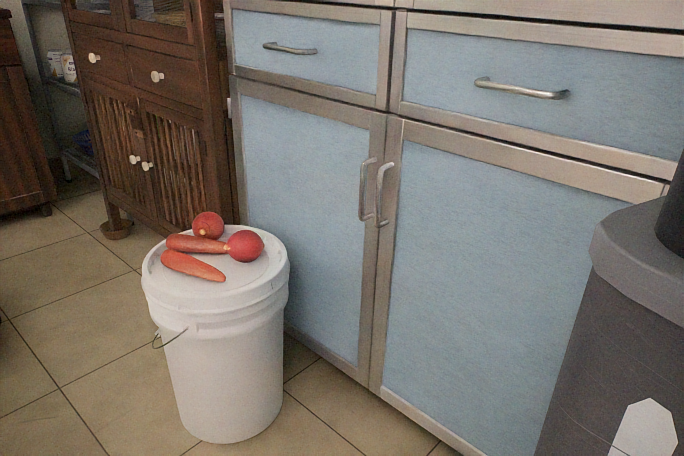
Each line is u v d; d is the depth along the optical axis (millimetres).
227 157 1300
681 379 172
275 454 1108
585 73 612
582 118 631
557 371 779
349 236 1016
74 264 1787
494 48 680
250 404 1091
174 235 1066
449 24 707
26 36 2161
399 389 1067
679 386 173
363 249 991
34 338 1430
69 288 1654
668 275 168
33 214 2134
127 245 1919
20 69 1831
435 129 781
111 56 1469
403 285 954
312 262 1134
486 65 696
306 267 1157
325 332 1190
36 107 2281
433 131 785
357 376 1148
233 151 1298
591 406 208
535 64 649
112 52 1456
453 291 872
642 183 602
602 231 197
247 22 1017
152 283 944
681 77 547
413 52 770
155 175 1534
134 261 1816
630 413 192
